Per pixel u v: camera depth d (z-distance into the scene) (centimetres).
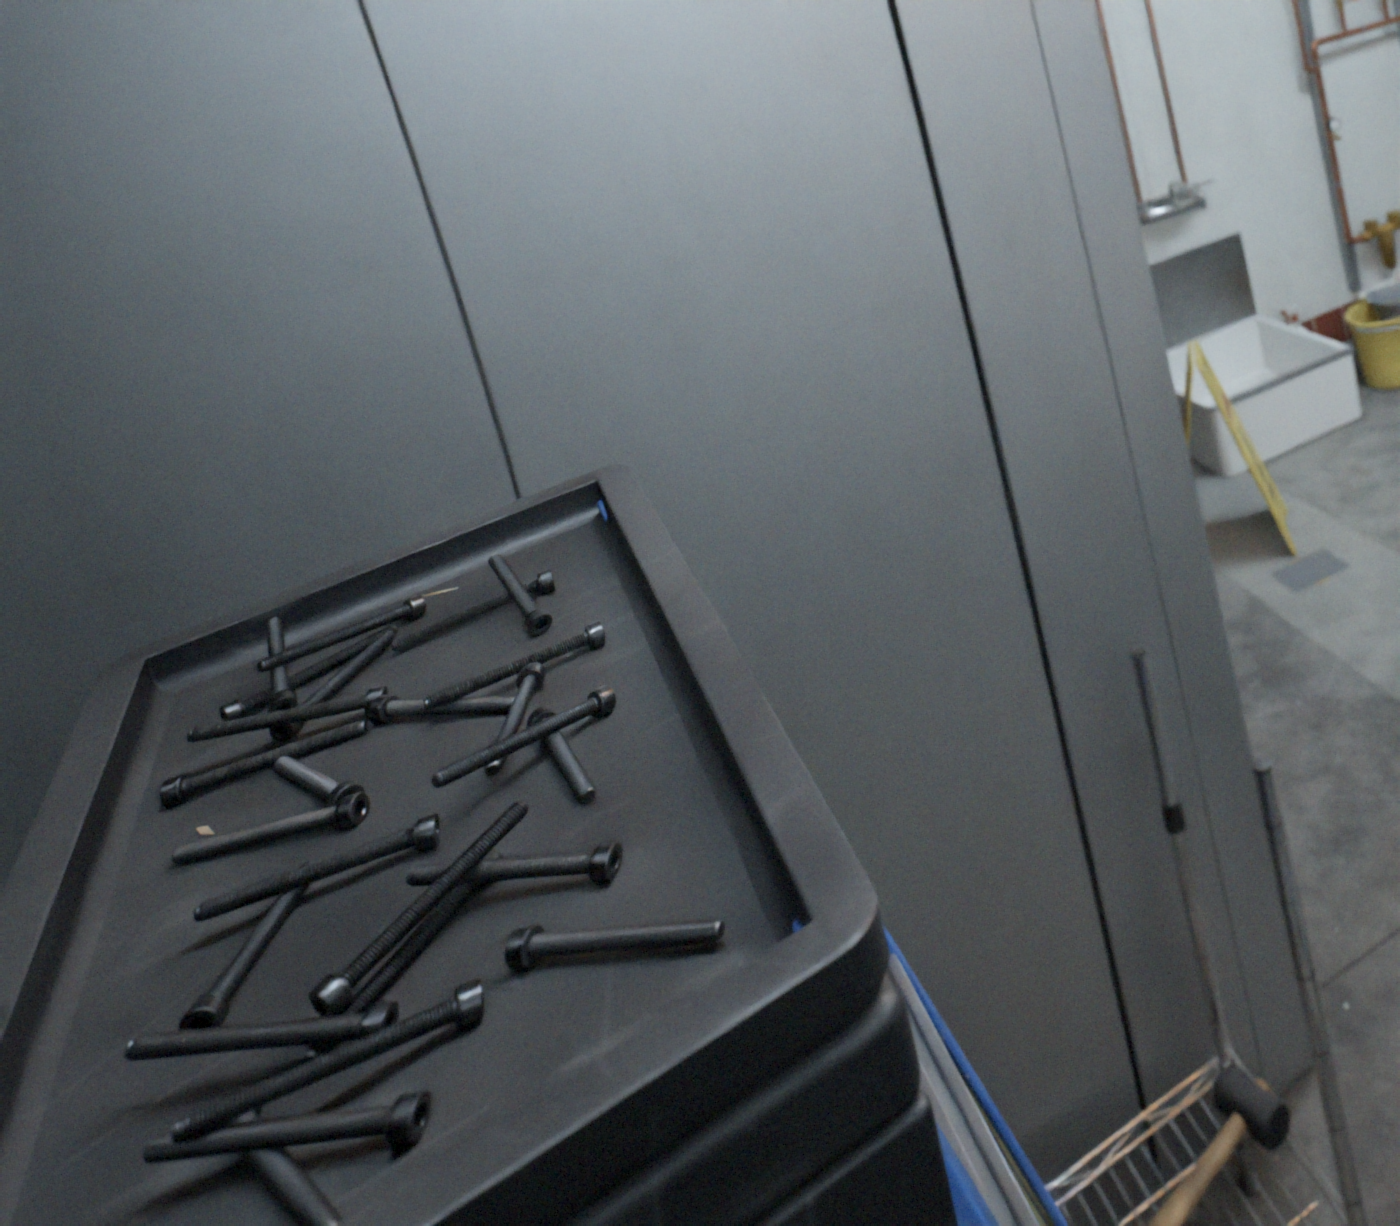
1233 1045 211.7
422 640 51.2
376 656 50.8
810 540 173.4
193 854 40.5
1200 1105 209.3
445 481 152.8
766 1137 28.1
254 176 142.5
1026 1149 194.9
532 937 32.9
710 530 167.1
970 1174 55.9
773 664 172.2
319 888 37.9
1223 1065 199.9
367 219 147.4
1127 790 199.6
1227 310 491.5
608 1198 26.9
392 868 38.0
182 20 139.0
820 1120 28.7
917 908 184.3
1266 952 213.9
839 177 172.0
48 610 137.6
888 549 178.7
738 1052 27.7
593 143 157.5
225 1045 31.4
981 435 184.3
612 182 158.8
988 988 190.4
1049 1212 74.8
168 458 141.0
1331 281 515.7
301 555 146.9
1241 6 487.1
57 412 136.7
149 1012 34.8
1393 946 239.0
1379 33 519.8
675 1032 27.7
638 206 160.4
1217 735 207.0
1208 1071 201.7
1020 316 186.0
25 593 136.7
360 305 147.7
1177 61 475.0
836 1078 28.8
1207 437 426.5
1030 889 192.6
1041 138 185.9
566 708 43.9
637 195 160.2
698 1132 27.7
